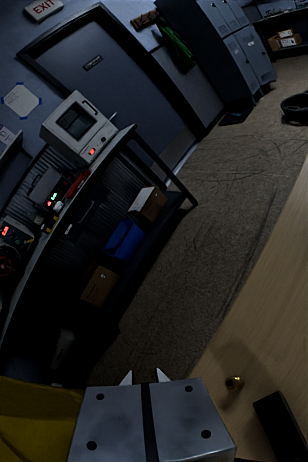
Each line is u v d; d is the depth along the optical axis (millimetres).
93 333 1536
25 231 1193
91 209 1219
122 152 1798
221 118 2410
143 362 1435
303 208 421
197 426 108
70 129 1307
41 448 481
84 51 1168
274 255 419
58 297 1727
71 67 1188
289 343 330
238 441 295
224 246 1475
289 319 349
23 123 1115
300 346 317
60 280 1811
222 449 89
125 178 1928
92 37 1123
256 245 1329
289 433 224
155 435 100
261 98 2140
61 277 1810
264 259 429
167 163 2318
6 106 948
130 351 1551
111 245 1832
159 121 2032
